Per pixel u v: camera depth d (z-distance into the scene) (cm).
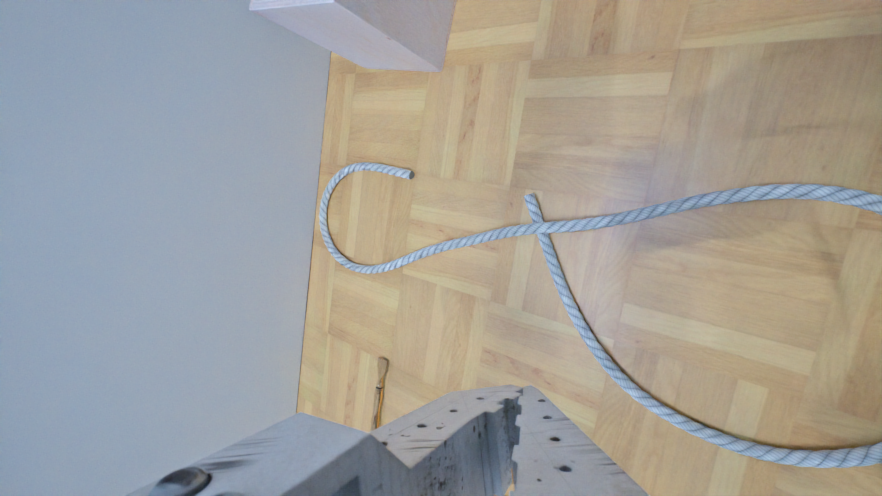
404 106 28.5
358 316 32.3
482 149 25.0
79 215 21.2
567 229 20.9
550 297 22.8
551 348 22.9
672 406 19.4
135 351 24.9
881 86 14.9
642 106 19.6
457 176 26.1
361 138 31.2
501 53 23.9
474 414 7.9
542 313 23.1
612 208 20.6
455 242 25.6
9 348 20.0
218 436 31.2
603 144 20.8
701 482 18.8
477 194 25.3
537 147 22.9
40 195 19.8
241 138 27.9
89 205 21.5
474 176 25.4
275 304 33.3
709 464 18.6
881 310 15.1
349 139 32.0
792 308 16.6
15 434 20.8
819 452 16.0
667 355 19.4
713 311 18.3
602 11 20.5
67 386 22.3
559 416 7.6
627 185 20.2
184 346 27.5
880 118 15.0
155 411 26.7
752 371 17.5
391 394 30.5
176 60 23.6
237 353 31.1
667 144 19.1
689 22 18.3
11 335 19.9
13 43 18.0
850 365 15.7
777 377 17.0
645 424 20.1
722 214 17.9
